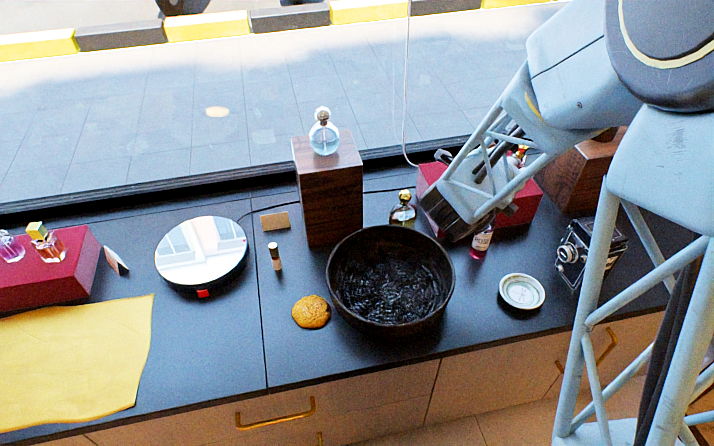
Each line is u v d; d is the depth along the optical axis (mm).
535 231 1127
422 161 1331
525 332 931
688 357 208
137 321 970
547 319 952
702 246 198
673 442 227
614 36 223
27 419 829
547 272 1037
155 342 935
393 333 889
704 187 189
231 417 951
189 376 881
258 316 973
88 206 1199
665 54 190
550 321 948
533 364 1095
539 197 1083
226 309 987
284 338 934
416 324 875
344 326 951
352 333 939
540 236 1115
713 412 284
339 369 884
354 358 900
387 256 1076
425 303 982
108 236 1148
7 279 957
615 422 338
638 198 227
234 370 888
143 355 914
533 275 1032
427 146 1321
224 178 1241
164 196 1228
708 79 174
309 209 1006
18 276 962
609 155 1044
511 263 1058
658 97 199
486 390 1157
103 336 947
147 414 833
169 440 969
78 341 940
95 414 833
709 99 177
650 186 218
